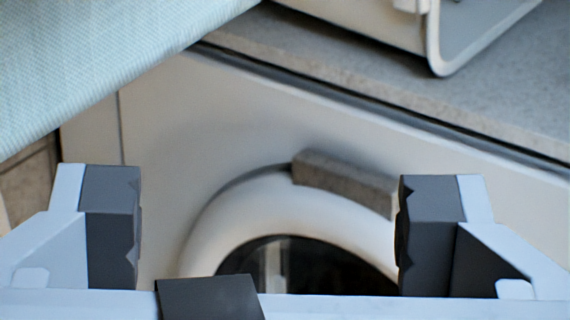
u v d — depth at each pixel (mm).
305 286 1809
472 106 1301
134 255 244
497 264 229
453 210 240
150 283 1669
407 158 1342
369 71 1361
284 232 1428
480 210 240
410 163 1342
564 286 221
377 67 1368
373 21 1335
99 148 1621
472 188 246
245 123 1455
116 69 334
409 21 1307
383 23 1328
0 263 220
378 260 1355
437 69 1315
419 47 1317
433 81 1342
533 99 1310
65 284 236
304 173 1391
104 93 337
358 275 1879
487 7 1425
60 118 326
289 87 1402
